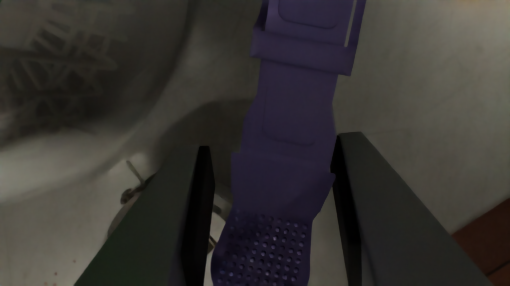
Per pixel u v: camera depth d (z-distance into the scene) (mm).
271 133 107
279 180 108
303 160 109
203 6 396
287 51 93
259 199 107
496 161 364
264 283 103
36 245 425
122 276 85
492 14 362
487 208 366
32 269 426
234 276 103
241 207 107
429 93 370
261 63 97
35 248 425
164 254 89
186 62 399
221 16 394
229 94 394
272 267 103
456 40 366
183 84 400
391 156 376
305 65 94
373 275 80
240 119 394
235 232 106
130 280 84
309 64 94
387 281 79
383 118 376
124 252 90
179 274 92
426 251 84
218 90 396
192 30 398
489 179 365
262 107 103
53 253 423
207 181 114
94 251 417
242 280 103
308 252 104
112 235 95
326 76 96
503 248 1228
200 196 106
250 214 106
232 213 107
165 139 404
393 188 99
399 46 373
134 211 100
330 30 93
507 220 1225
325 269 386
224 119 396
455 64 367
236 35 392
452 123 368
